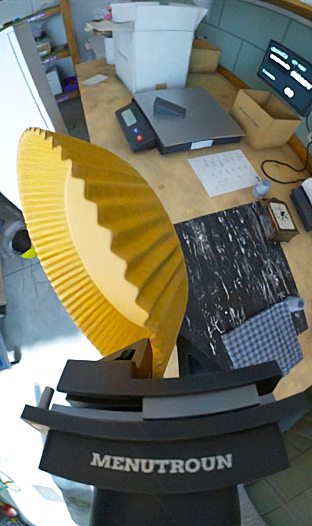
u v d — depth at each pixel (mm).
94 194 59
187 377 62
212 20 463
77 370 68
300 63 260
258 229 483
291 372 396
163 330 75
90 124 556
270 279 452
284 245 478
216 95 634
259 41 381
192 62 624
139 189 82
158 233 80
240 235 476
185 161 525
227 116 520
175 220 478
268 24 273
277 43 267
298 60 257
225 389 57
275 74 370
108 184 64
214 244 467
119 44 446
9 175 595
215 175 517
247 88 614
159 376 86
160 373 84
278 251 471
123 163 92
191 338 414
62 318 1217
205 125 499
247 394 53
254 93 466
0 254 1296
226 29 455
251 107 452
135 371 70
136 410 64
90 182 57
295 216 503
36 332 1180
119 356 91
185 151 535
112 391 59
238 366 387
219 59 653
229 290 442
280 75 356
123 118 528
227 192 505
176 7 235
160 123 492
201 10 265
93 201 54
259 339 408
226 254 462
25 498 623
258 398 51
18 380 1075
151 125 494
